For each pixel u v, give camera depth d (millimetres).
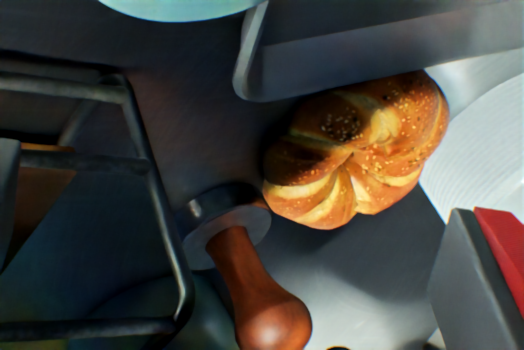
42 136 478
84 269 586
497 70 619
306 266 712
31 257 552
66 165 409
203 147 544
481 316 81
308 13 489
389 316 859
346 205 589
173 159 540
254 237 610
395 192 599
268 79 488
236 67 463
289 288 728
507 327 76
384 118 547
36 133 474
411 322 894
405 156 575
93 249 574
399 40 522
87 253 574
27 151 396
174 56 476
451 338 87
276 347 551
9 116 457
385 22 521
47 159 402
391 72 517
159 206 431
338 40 508
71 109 472
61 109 469
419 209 722
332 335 834
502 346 76
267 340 549
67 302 606
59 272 577
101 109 482
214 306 639
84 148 499
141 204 560
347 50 509
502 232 88
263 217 596
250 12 462
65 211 533
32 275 567
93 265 587
